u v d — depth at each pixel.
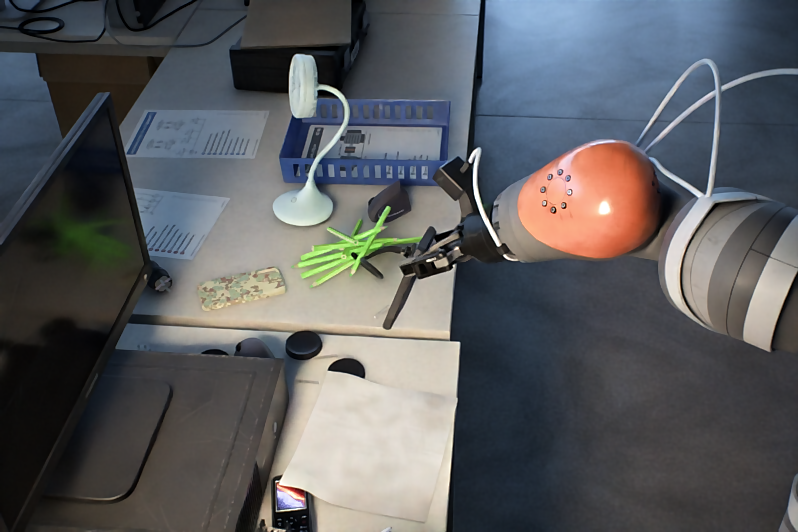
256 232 1.842
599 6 4.455
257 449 1.289
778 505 2.214
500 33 4.253
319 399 1.487
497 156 3.443
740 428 2.401
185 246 1.811
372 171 1.937
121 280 1.335
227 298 1.672
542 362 2.605
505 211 1.099
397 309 1.296
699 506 2.217
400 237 1.818
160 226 1.864
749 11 4.367
